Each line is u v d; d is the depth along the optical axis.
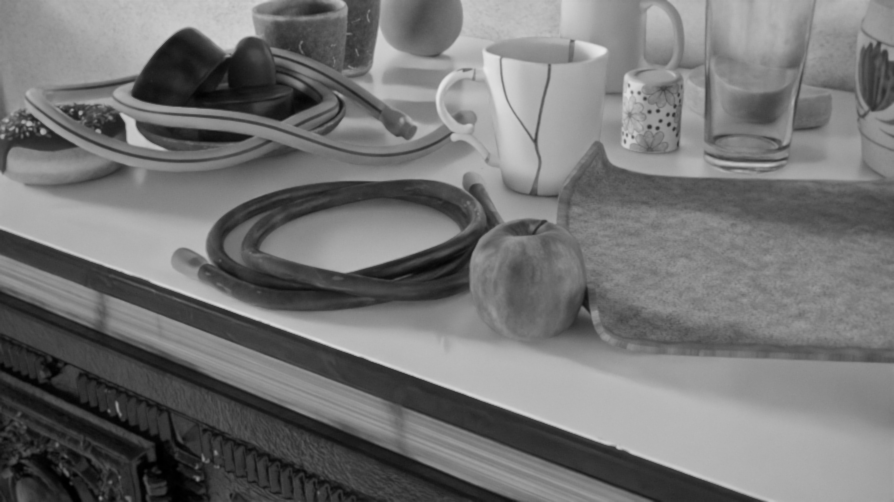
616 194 0.786
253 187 0.829
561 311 0.580
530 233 0.601
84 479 0.781
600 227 0.733
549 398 0.550
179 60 0.862
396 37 1.150
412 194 0.777
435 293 0.641
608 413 0.536
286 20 0.951
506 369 0.577
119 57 1.643
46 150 0.811
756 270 0.668
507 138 0.785
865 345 0.582
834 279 0.654
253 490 0.700
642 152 0.876
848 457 0.499
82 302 0.751
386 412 0.606
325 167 0.865
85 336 0.748
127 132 0.874
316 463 0.641
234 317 0.644
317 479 0.655
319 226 0.757
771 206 0.759
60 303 0.768
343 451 0.622
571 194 0.776
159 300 0.680
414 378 0.574
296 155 0.893
